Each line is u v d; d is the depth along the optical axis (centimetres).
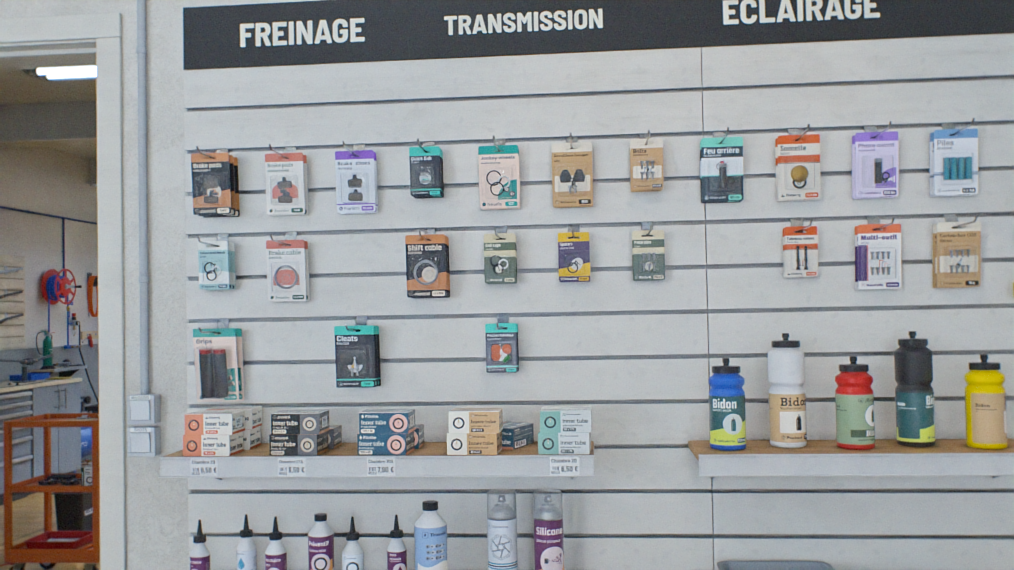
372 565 208.5
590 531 204.2
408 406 208.6
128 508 217.4
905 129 200.0
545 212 206.8
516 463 185.9
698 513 202.2
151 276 218.2
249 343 212.4
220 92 214.4
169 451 216.8
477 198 208.3
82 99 661.1
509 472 186.0
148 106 219.3
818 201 201.4
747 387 201.8
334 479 209.8
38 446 728.9
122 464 216.6
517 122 207.9
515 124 207.9
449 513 207.2
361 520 209.0
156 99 219.1
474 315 209.1
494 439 187.4
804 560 199.9
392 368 209.2
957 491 198.6
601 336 205.0
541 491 206.8
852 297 200.2
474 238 208.1
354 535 193.7
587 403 206.3
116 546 216.2
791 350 189.6
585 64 206.7
